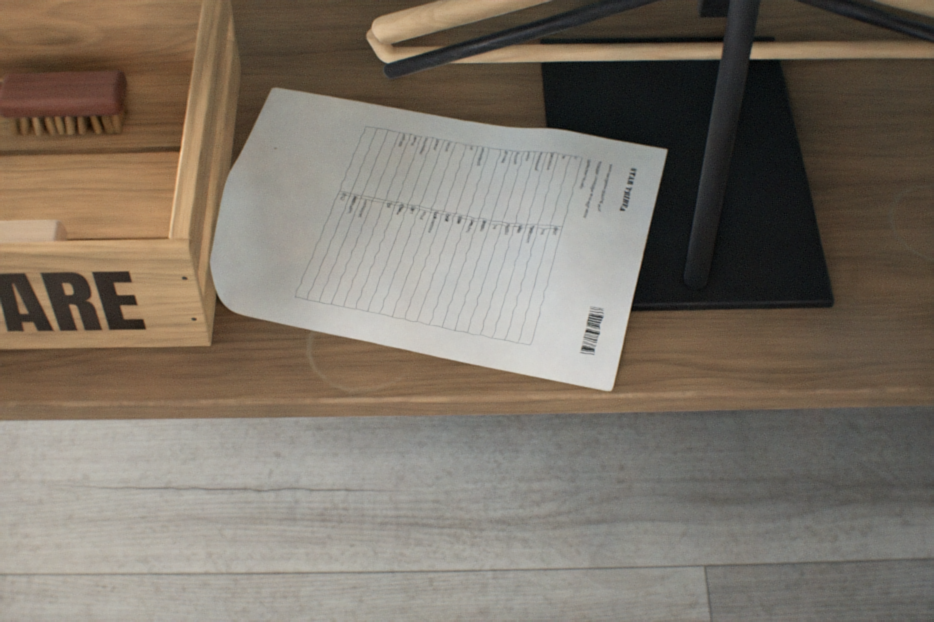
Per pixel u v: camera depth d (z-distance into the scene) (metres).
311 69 1.130
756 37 1.134
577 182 1.041
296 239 1.023
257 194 1.049
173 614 1.089
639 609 1.086
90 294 0.919
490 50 0.889
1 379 0.953
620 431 1.184
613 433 1.183
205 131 0.952
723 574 1.103
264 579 1.107
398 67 0.900
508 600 1.093
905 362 0.951
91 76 1.058
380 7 1.174
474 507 1.143
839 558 1.109
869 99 1.102
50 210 1.032
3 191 1.044
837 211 1.033
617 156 1.056
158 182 1.047
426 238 1.022
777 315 0.976
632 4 0.862
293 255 1.014
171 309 0.932
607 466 1.164
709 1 0.859
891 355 0.954
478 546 1.122
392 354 0.961
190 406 0.943
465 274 1.001
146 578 1.108
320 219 1.034
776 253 0.999
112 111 1.050
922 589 1.091
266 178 1.059
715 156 0.885
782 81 1.103
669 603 1.089
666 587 1.097
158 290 0.918
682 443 1.176
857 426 1.183
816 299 0.974
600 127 1.075
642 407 0.948
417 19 0.922
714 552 1.115
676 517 1.134
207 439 1.185
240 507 1.146
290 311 0.984
